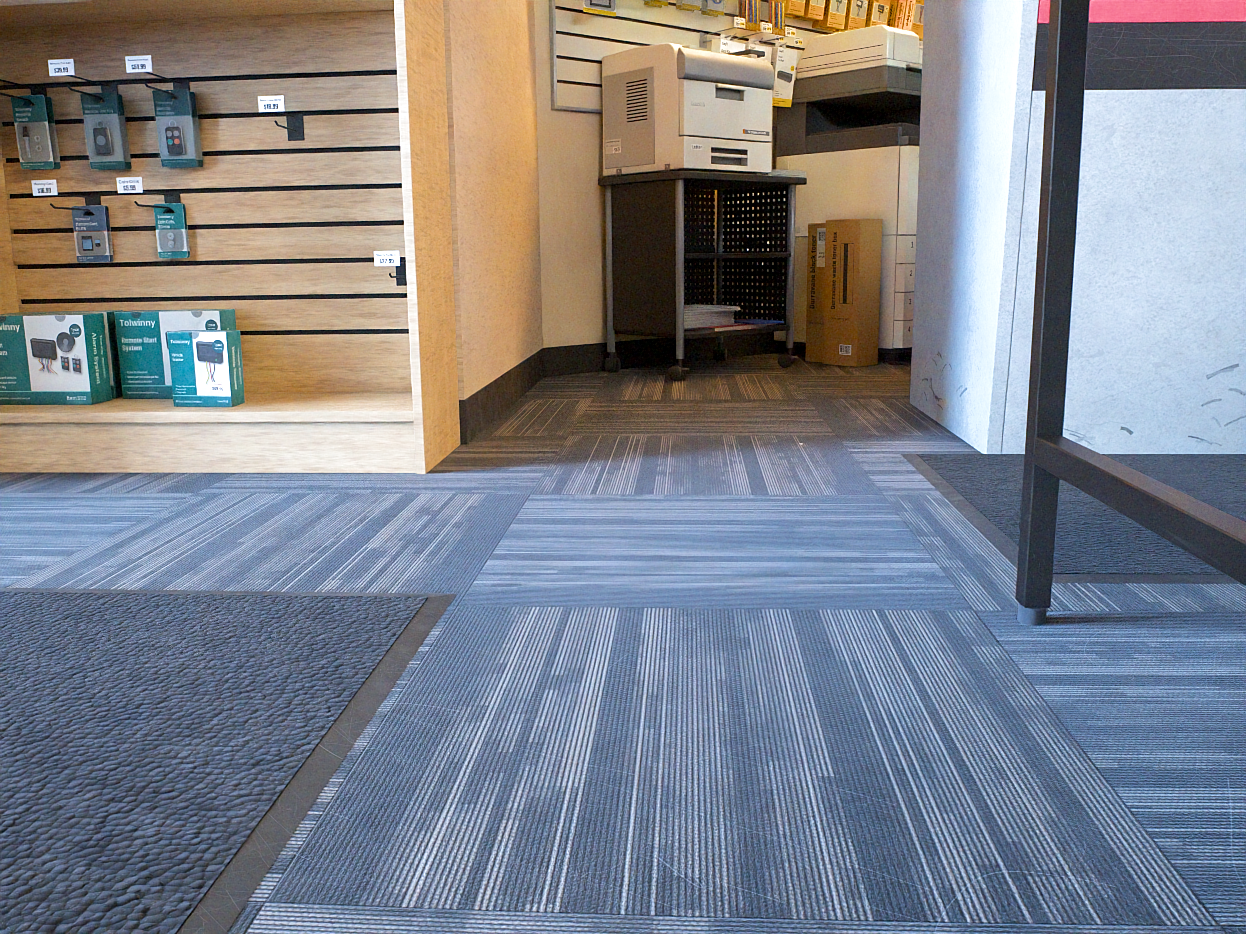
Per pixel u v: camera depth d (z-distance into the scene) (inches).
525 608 50.62
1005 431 85.15
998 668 42.54
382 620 48.60
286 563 58.50
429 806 32.51
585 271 146.18
